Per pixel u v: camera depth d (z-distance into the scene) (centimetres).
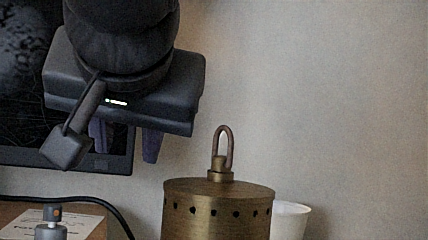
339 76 125.0
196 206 62.0
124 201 124.4
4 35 104.0
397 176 126.7
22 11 103.8
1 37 103.9
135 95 75.8
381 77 125.4
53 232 91.5
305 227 126.4
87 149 73.2
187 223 62.3
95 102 73.5
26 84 104.6
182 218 62.5
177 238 62.8
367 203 126.7
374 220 127.0
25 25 104.0
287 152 125.3
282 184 125.7
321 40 124.4
